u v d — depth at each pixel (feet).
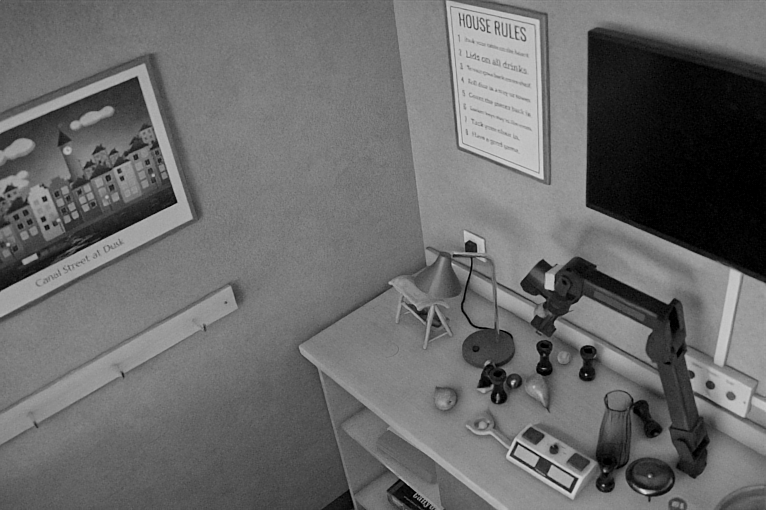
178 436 6.985
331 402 7.996
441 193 7.529
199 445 7.204
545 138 5.963
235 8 5.709
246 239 6.646
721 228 4.801
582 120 5.632
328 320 7.718
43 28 4.818
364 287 7.882
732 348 5.488
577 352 6.850
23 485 6.039
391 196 7.628
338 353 7.255
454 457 6.048
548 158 6.058
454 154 7.065
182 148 5.886
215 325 6.782
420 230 8.114
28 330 5.580
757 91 4.140
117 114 5.366
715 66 4.284
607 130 5.186
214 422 7.220
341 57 6.556
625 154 5.160
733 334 5.420
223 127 6.058
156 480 7.007
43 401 5.813
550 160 6.108
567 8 5.226
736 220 4.677
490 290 7.518
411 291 7.063
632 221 5.405
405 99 7.244
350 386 6.871
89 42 5.068
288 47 6.163
